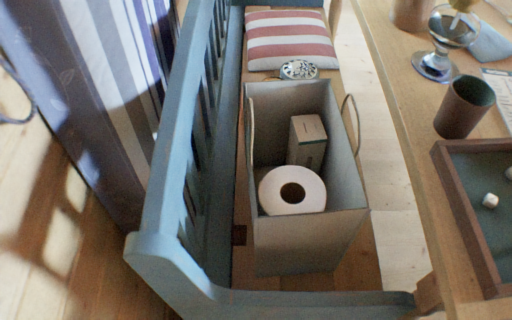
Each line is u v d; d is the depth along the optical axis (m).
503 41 0.700
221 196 0.818
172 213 0.395
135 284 0.784
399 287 1.117
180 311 0.524
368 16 0.762
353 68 1.782
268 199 0.548
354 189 0.540
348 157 0.561
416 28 0.712
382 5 0.796
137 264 0.336
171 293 0.428
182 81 0.456
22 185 0.386
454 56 0.680
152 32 0.555
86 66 0.388
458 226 0.449
